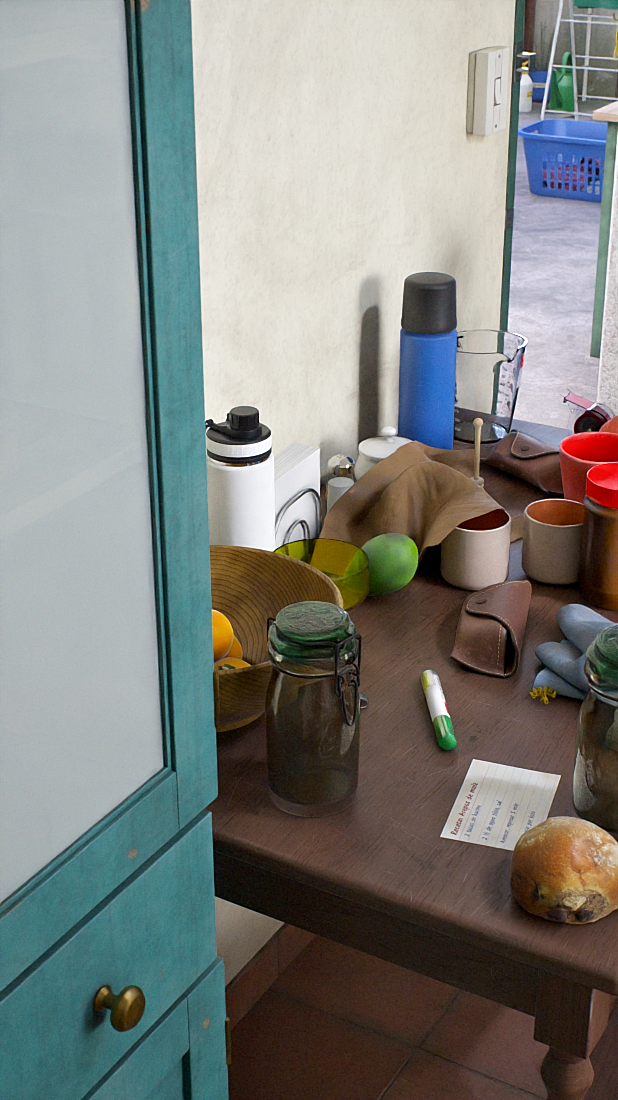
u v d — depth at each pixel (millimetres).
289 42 1844
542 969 1286
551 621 1783
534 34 9017
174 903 1240
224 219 1805
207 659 1203
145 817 1174
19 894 1061
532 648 1727
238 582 1708
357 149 2039
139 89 986
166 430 1087
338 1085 2164
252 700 1498
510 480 2147
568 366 4854
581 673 1595
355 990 2336
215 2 1700
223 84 1746
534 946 1285
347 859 1388
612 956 1271
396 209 2170
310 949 2419
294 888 1455
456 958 1385
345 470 1990
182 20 1002
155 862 1202
